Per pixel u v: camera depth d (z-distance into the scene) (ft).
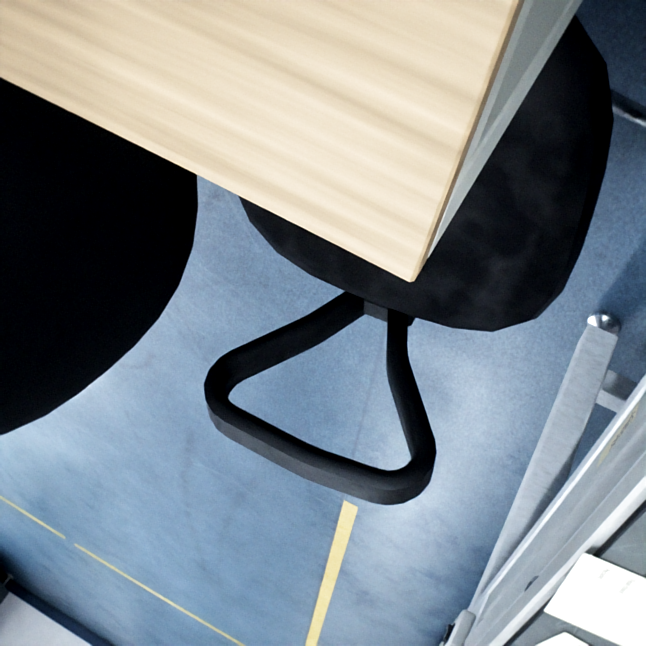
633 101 3.491
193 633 16.210
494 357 5.690
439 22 0.821
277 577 11.175
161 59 1.053
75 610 21.334
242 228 6.053
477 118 0.911
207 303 7.026
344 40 0.895
